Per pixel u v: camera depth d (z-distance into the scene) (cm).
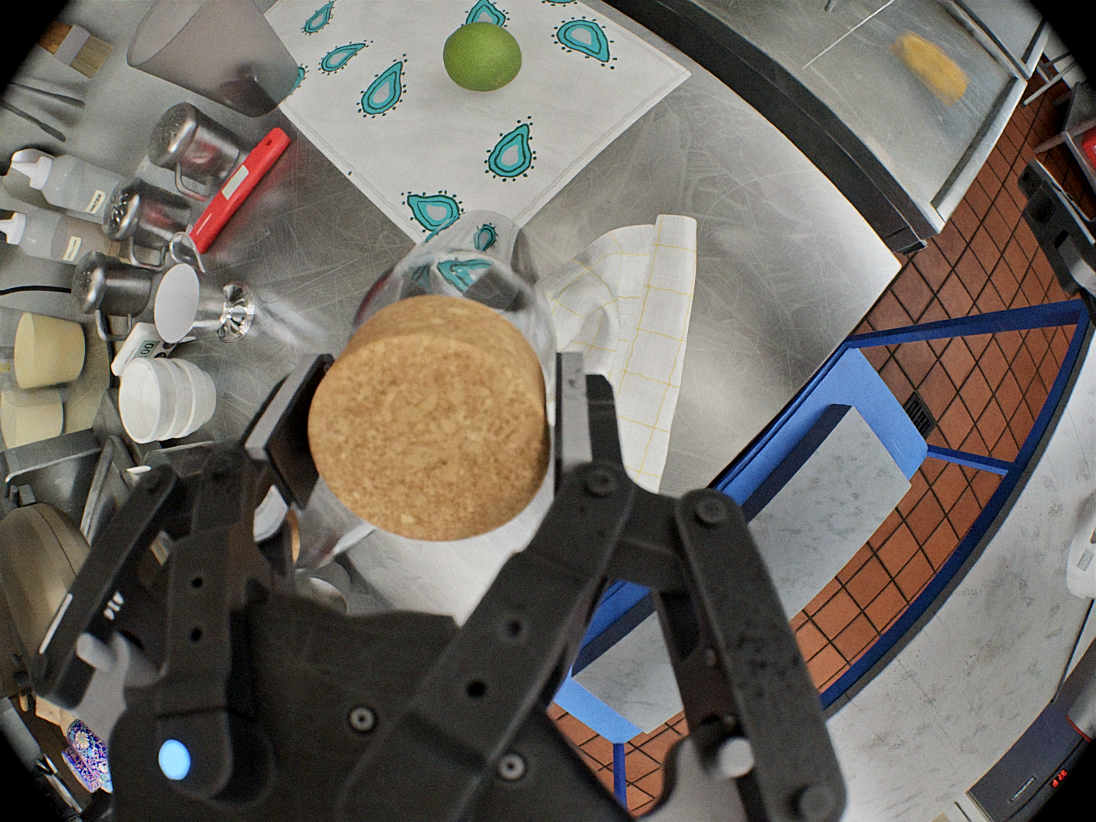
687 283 31.5
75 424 41.3
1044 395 106.2
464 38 26.9
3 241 25.3
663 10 32.9
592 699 108.0
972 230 106.6
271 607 5.7
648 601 100.9
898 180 28.6
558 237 33.4
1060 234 9.2
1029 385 107.3
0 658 42.7
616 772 97.1
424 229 34.3
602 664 96.5
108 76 27.1
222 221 35.3
